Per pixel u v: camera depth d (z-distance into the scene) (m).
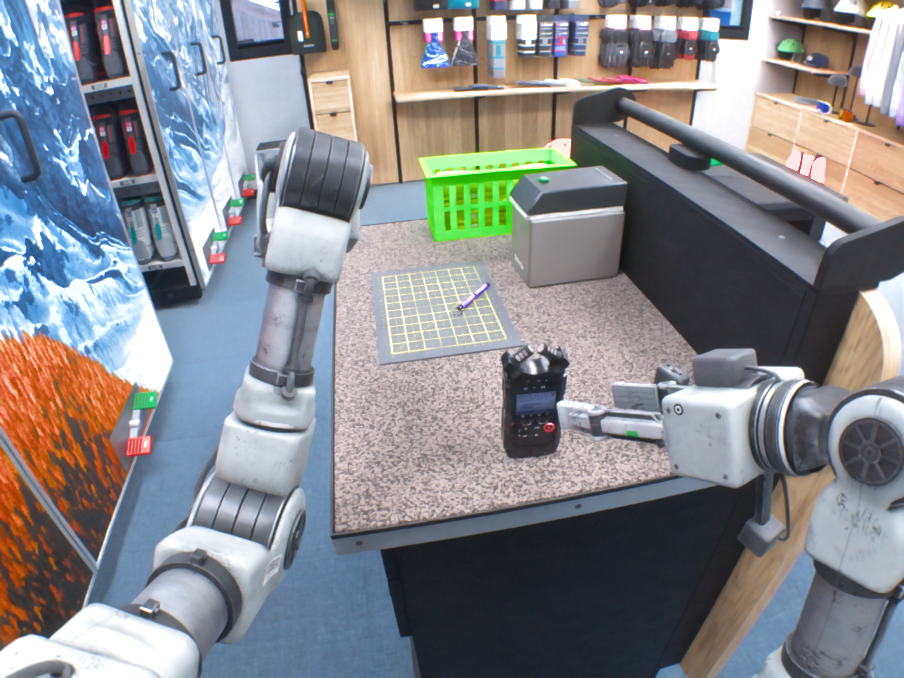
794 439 0.303
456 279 1.019
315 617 1.363
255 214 3.845
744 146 4.573
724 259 0.704
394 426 0.702
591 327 0.872
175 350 2.434
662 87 3.799
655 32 3.750
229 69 3.594
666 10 3.787
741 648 1.217
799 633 0.311
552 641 0.878
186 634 0.275
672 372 0.597
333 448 0.678
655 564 0.789
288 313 0.428
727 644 0.892
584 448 0.654
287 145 0.401
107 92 2.131
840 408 0.280
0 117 1.133
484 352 0.828
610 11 3.744
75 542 1.289
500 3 3.412
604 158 1.036
